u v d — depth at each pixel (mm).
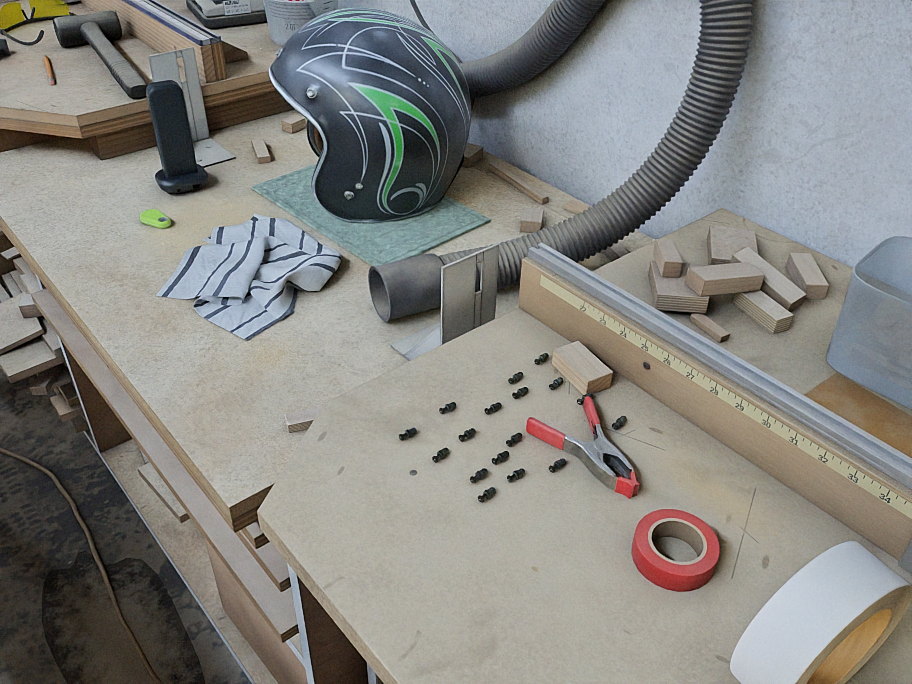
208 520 1082
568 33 1133
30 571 1634
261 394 885
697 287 845
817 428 639
